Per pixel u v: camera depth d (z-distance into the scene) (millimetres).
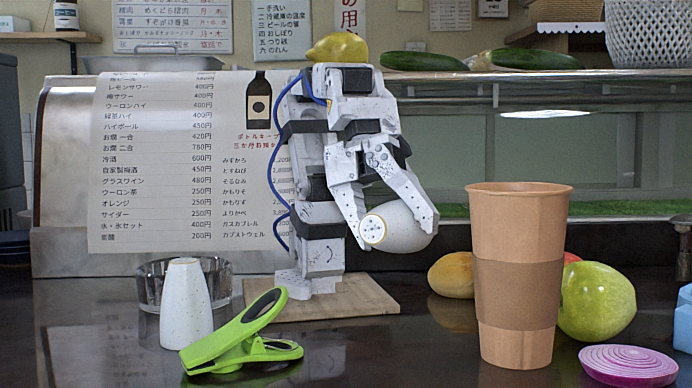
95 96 910
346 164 578
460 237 898
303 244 714
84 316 707
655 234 907
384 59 1132
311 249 708
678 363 550
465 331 641
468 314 696
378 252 896
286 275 776
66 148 893
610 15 1091
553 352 580
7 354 593
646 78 963
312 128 731
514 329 534
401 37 2296
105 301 766
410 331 643
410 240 559
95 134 893
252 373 541
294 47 2286
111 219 879
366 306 695
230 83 924
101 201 882
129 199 883
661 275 856
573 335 592
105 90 914
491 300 540
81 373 546
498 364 548
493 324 543
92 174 886
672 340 607
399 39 2296
